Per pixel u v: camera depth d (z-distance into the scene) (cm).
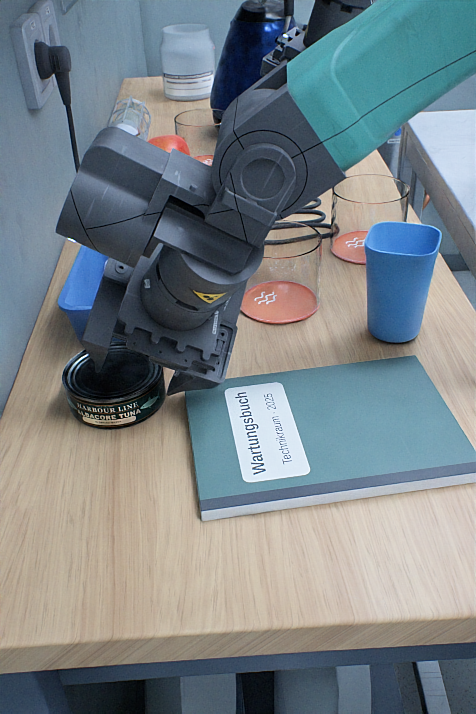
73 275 68.7
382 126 36.4
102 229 40.5
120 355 60.6
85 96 106.9
